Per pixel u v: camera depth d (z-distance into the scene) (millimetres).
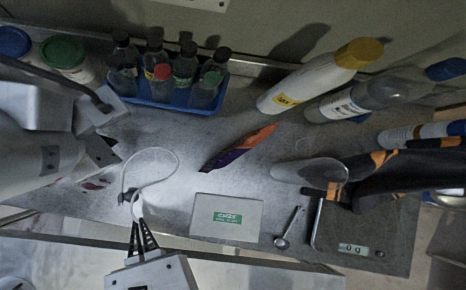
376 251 330
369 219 337
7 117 96
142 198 360
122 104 136
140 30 343
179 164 367
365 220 336
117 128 376
